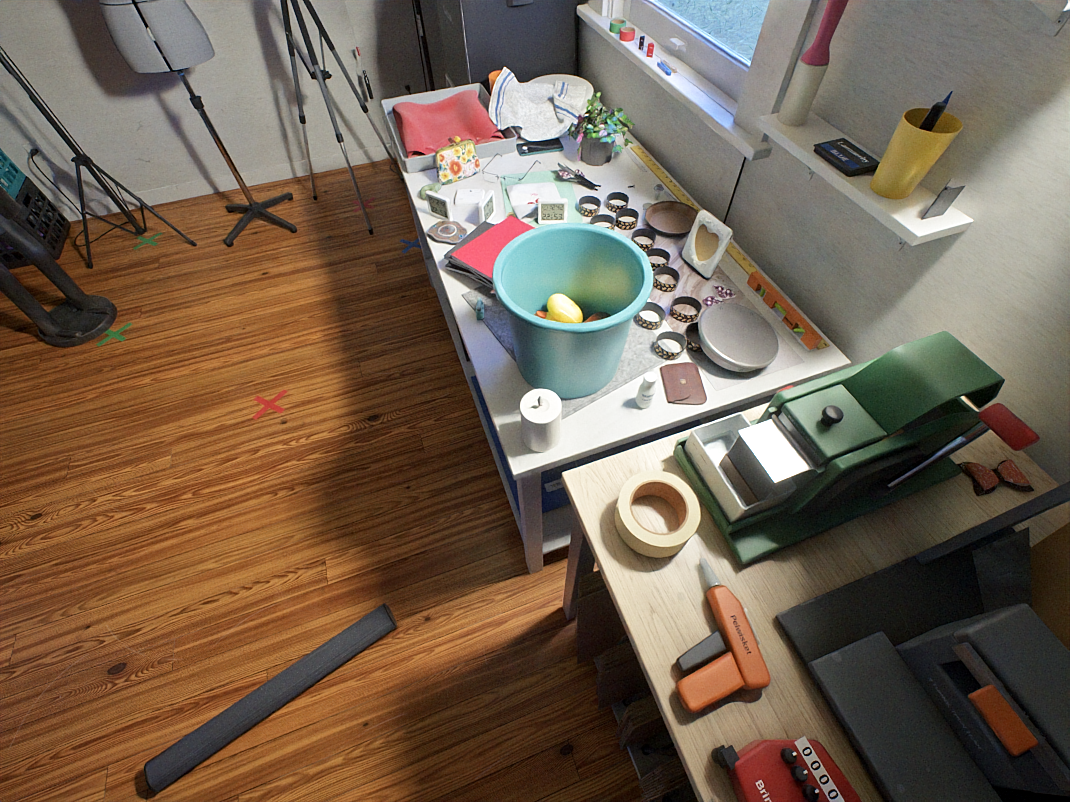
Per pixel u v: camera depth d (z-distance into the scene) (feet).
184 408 6.286
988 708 1.458
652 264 3.882
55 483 5.690
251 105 8.367
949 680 1.706
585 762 4.076
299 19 6.405
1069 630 1.580
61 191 8.142
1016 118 2.190
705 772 1.761
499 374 3.352
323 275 7.761
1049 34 2.002
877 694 1.807
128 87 7.640
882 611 2.016
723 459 2.314
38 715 4.344
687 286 3.825
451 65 6.282
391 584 4.950
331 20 7.856
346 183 9.313
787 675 1.933
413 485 5.589
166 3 5.977
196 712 4.335
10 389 6.523
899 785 1.653
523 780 4.014
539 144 5.108
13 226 6.071
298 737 4.214
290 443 5.949
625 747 4.024
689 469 2.353
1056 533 1.581
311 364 6.681
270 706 4.189
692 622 2.053
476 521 5.323
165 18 6.029
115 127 7.967
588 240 3.064
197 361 6.751
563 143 5.164
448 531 5.263
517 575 4.979
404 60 8.625
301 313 7.267
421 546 5.173
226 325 7.149
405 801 3.950
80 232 8.522
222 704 4.367
